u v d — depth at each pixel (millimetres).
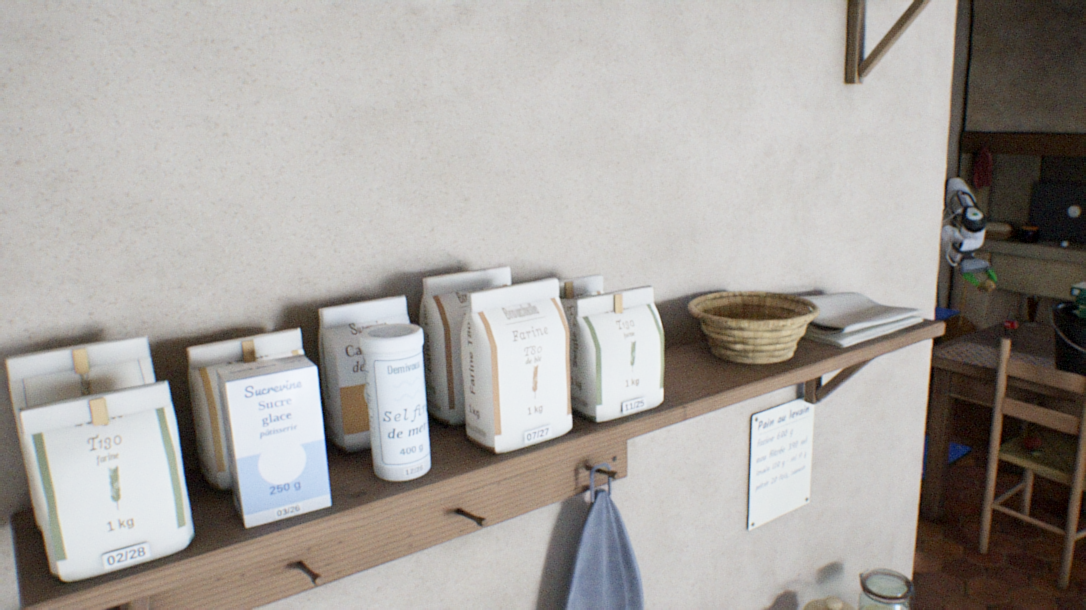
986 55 5232
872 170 1513
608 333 953
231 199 869
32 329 781
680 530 1375
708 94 1240
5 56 730
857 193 1498
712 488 1404
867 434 1658
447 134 1004
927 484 3613
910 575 1868
